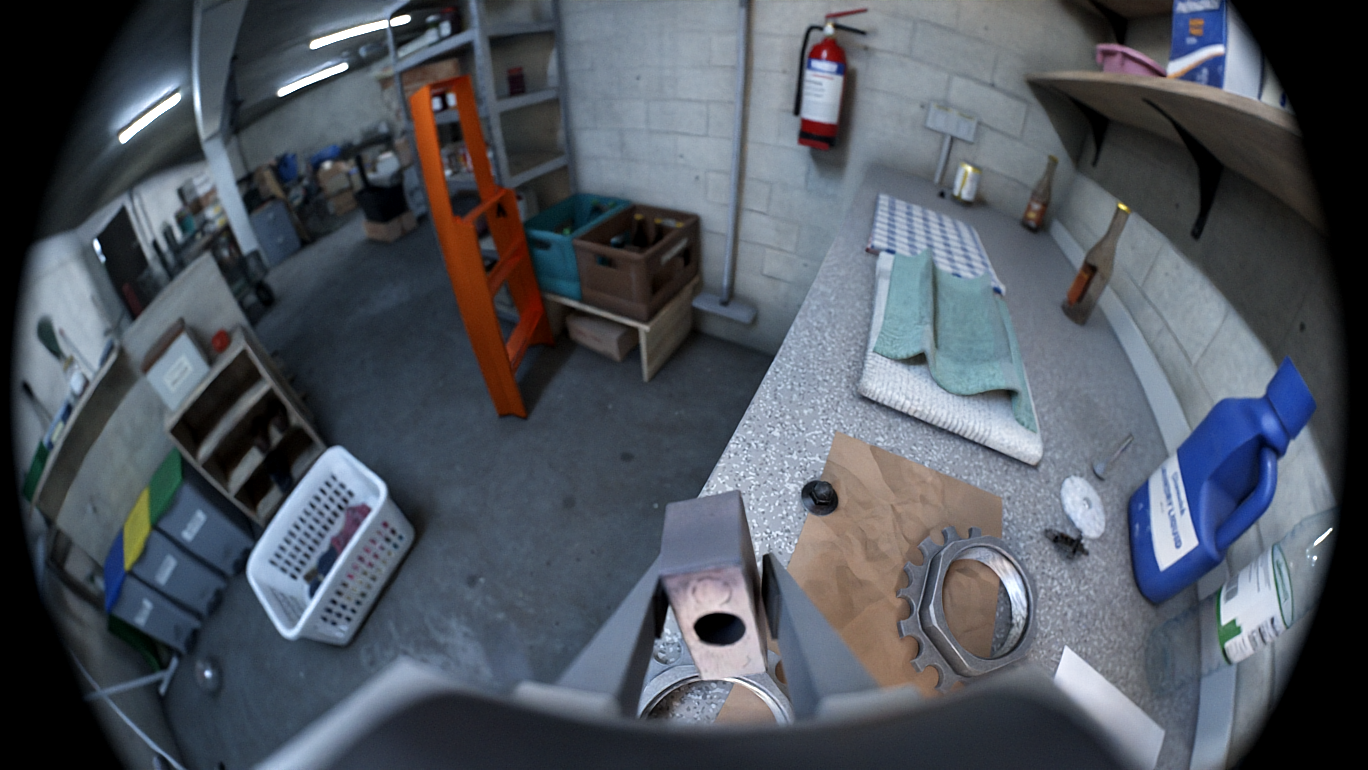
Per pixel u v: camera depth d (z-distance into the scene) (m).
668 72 1.093
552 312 1.746
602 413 1.506
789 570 0.238
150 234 1.567
